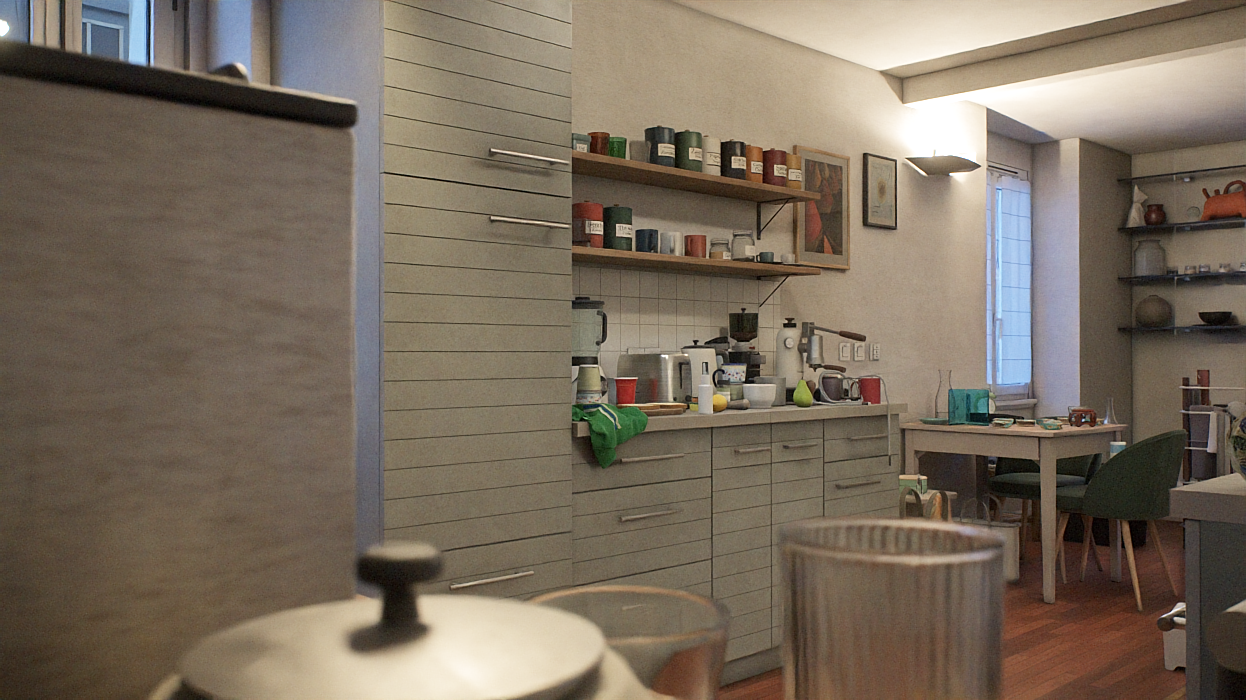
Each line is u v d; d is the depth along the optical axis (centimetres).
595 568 299.8
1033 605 457.8
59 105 37.7
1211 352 686.0
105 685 38.7
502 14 275.7
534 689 24.9
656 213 401.3
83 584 38.2
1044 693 338.9
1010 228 655.4
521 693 24.6
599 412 299.4
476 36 269.9
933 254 541.4
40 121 37.3
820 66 474.5
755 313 412.0
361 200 258.3
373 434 253.9
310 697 23.9
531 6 282.4
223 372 41.8
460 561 265.7
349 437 45.6
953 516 554.1
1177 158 701.3
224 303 41.8
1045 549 461.7
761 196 426.7
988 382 630.7
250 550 42.5
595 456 300.0
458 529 265.3
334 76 268.2
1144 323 696.9
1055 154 674.6
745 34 438.3
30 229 37.0
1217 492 142.9
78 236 38.1
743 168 408.1
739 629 343.3
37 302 37.2
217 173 41.6
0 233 36.4
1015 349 657.5
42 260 37.3
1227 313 663.4
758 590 350.1
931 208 540.2
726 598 338.9
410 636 26.9
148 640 39.7
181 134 40.7
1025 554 574.7
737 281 432.7
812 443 365.2
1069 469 543.2
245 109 43.0
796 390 375.2
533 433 282.2
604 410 300.8
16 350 36.7
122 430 39.1
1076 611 447.1
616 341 385.4
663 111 404.2
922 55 481.5
